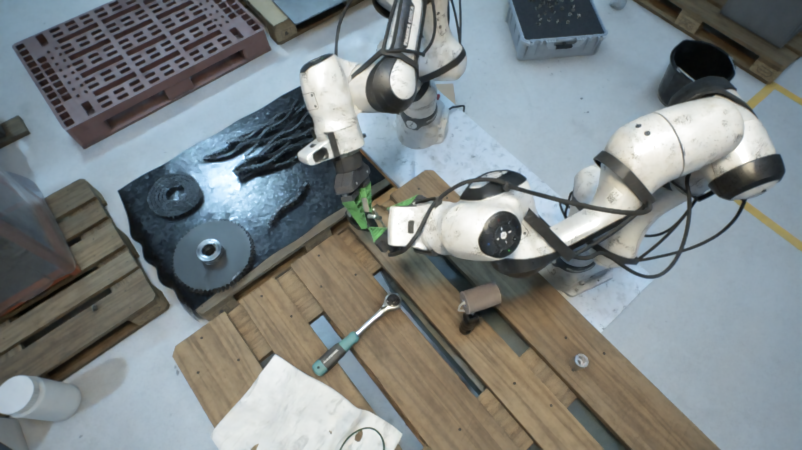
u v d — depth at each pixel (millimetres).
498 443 980
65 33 2708
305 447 972
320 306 1137
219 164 2309
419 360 1057
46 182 2426
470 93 2723
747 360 2023
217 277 2000
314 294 1129
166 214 2152
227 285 2005
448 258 1186
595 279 1349
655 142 676
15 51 2639
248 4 2892
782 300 2149
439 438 983
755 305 2138
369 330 1089
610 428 999
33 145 2534
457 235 672
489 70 2808
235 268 2020
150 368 1995
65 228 2143
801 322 2102
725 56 2512
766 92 2735
